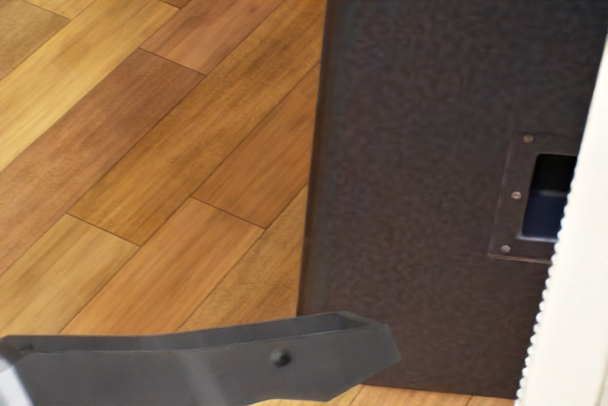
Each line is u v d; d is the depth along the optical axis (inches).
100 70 87.52
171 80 87.31
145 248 78.13
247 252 78.37
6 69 87.07
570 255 18.87
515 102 62.06
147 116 85.07
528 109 62.23
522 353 70.64
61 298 75.46
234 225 79.65
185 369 14.60
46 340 15.09
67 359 14.23
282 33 90.88
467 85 61.70
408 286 68.57
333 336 15.06
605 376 19.86
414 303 69.17
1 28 89.56
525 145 63.53
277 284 76.98
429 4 59.49
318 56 89.61
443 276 68.06
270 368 14.88
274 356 14.86
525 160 64.00
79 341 15.20
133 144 83.43
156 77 87.41
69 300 75.40
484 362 71.15
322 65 61.73
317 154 64.38
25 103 85.18
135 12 91.38
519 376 71.56
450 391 72.48
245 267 77.64
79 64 87.77
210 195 81.07
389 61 61.24
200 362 14.65
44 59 87.88
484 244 66.77
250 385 14.82
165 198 80.71
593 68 60.82
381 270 68.09
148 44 89.39
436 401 72.46
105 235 78.59
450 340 70.44
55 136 83.48
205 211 80.23
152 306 75.46
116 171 81.89
